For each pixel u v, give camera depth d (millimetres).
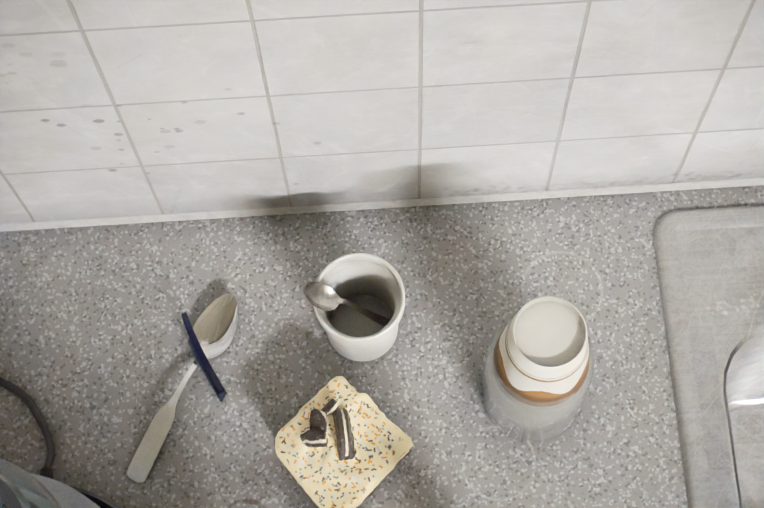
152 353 1094
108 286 1112
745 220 1124
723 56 932
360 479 1018
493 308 1105
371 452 1026
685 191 1137
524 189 1125
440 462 1064
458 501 1055
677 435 1070
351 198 1119
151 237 1126
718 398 1077
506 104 979
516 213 1131
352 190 1104
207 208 1120
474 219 1130
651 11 870
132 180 1060
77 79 906
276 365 1090
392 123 996
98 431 1074
